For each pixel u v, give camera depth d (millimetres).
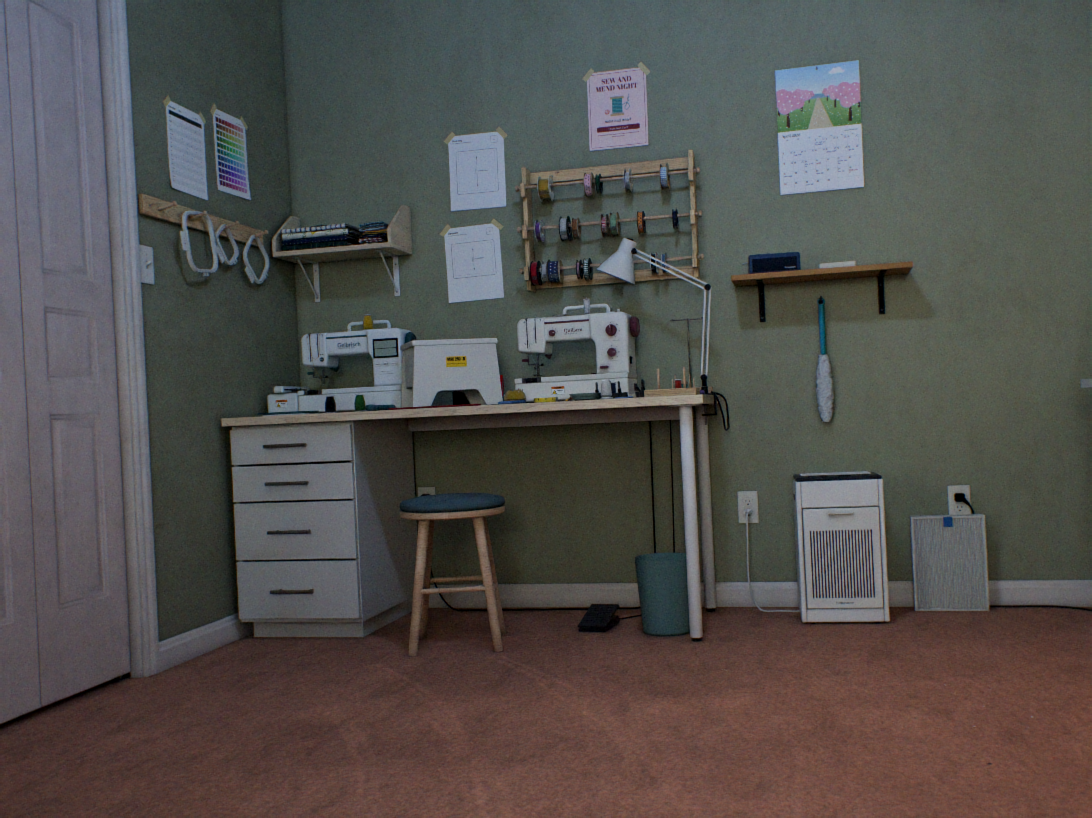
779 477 3795
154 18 3380
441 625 3736
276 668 3199
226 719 2667
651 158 3883
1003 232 3609
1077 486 3569
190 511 3444
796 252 3657
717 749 2251
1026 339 3598
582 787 2061
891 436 3704
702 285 3847
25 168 2833
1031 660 2879
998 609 3572
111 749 2465
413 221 4102
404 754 2317
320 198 4191
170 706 2821
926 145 3662
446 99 4063
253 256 3910
